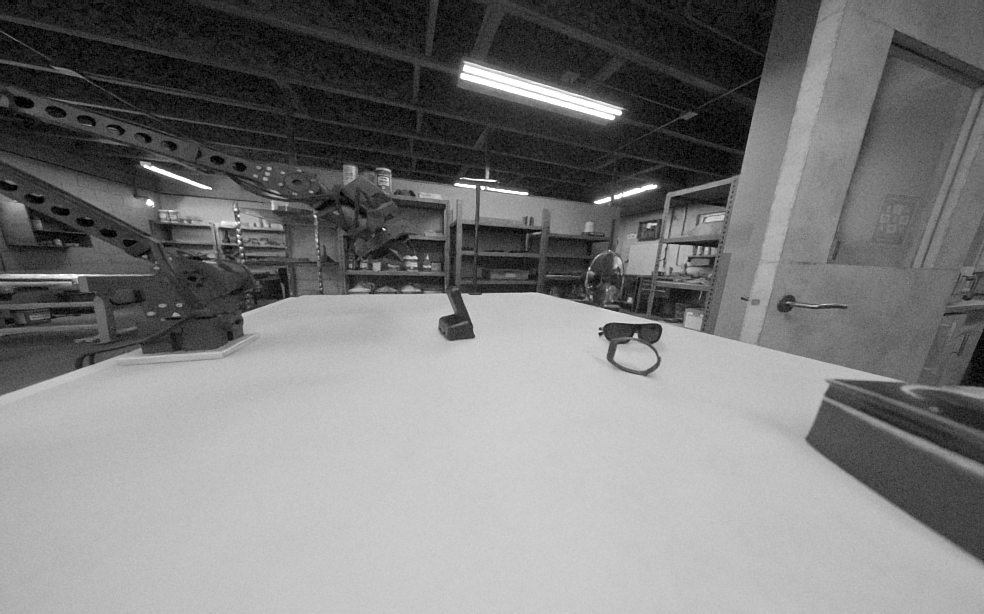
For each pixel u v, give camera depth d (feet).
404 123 9.570
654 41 5.779
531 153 11.395
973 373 6.859
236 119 9.476
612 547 0.507
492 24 5.030
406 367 1.323
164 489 0.601
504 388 1.135
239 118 9.498
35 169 10.617
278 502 0.578
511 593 0.432
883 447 0.652
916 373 3.146
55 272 11.173
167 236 16.442
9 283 6.728
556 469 0.696
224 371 1.213
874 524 0.571
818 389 1.223
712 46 6.329
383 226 1.580
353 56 7.145
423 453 0.738
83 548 0.477
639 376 1.304
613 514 0.575
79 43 6.777
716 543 0.521
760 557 0.498
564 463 0.718
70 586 0.423
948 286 2.928
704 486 0.656
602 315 2.880
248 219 17.712
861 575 0.473
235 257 13.001
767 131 4.486
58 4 5.392
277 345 1.587
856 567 0.486
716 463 0.736
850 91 1.975
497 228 9.285
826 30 1.893
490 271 8.597
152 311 1.276
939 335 4.341
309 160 13.553
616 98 7.910
